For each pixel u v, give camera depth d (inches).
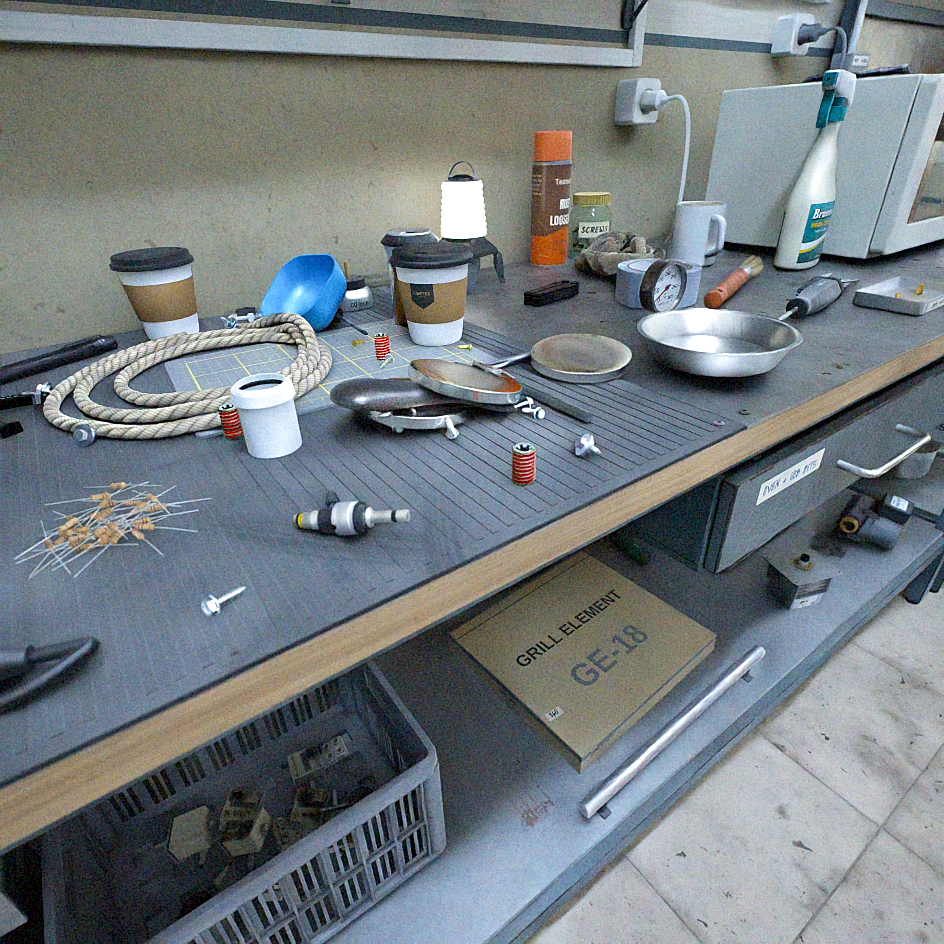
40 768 8.84
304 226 32.77
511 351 24.69
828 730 46.50
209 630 11.11
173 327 27.01
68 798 9.34
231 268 31.44
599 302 31.33
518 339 26.17
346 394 16.80
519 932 28.25
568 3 36.63
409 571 12.39
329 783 34.61
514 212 40.63
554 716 36.07
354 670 34.70
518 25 35.31
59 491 15.77
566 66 38.36
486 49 34.04
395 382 17.84
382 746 35.07
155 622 11.34
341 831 24.50
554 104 38.99
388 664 42.29
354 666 13.60
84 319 28.49
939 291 30.16
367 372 22.65
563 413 19.14
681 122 46.43
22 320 27.10
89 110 25.49
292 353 24.98
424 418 17.53
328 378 22.21
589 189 43.72
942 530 53.74
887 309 28.11
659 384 21.04
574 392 20.65
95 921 25.77
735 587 48.16
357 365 23.38
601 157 43.15
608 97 41.32
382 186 34.44
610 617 43.32
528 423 18.57
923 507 58.54
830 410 21.38
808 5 49.53
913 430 27.86
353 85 31.29
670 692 39.42
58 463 17.23
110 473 16.55
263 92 29.01
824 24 51.74
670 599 47.18
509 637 41.87
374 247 35.68
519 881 29.75
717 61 46.03
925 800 41.49
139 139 26.91
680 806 41.68
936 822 40.17
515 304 31.54
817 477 24.88
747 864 38.28
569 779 34.35
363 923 28.38
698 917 35.80
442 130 35.19
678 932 35.16
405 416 17.50
